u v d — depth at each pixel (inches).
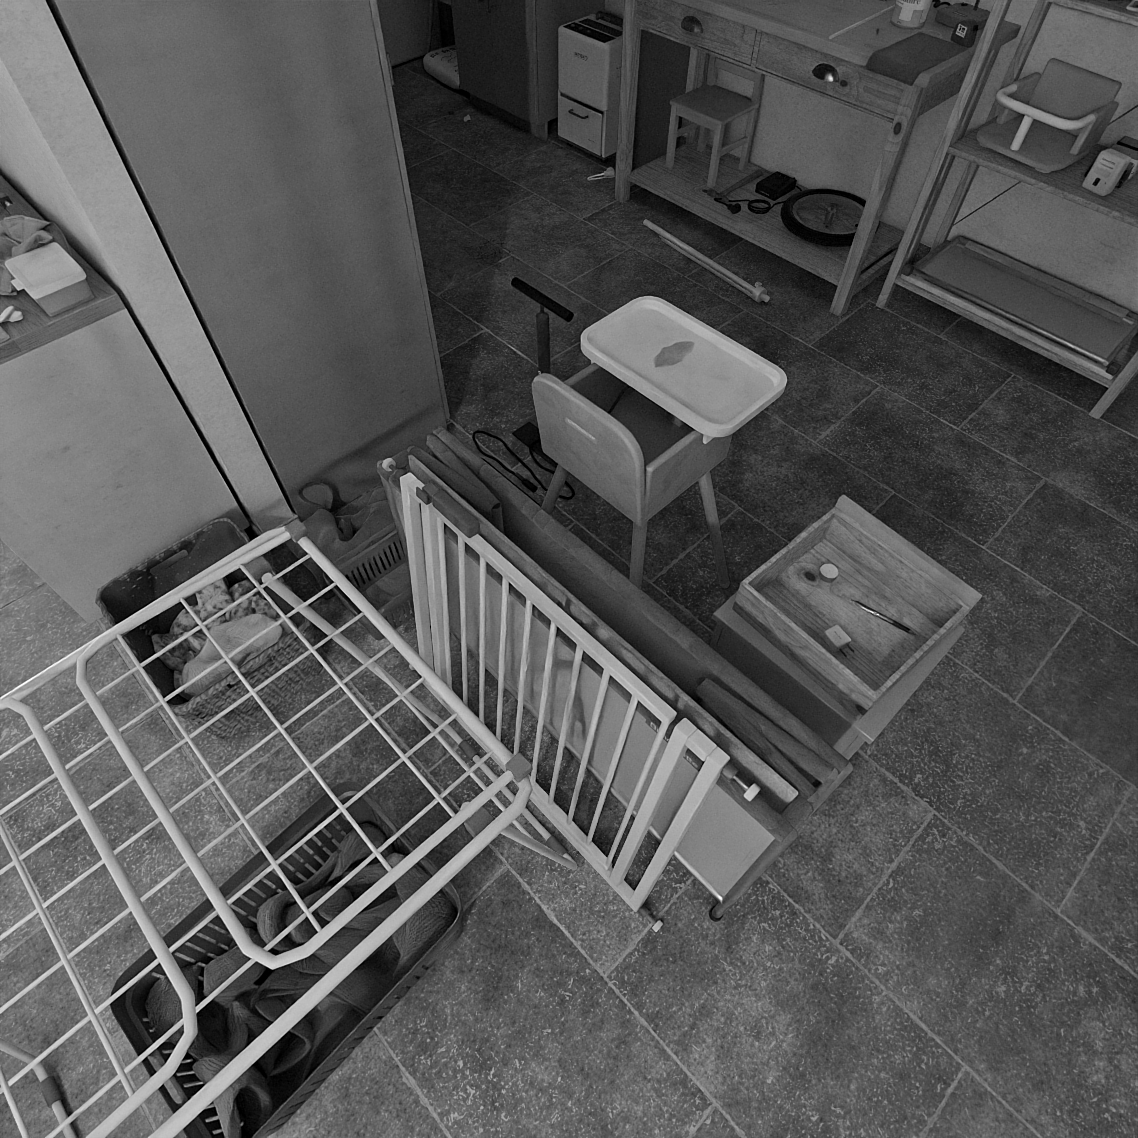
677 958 61.00
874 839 66.53
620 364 60.60
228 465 73.96
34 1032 57.93
